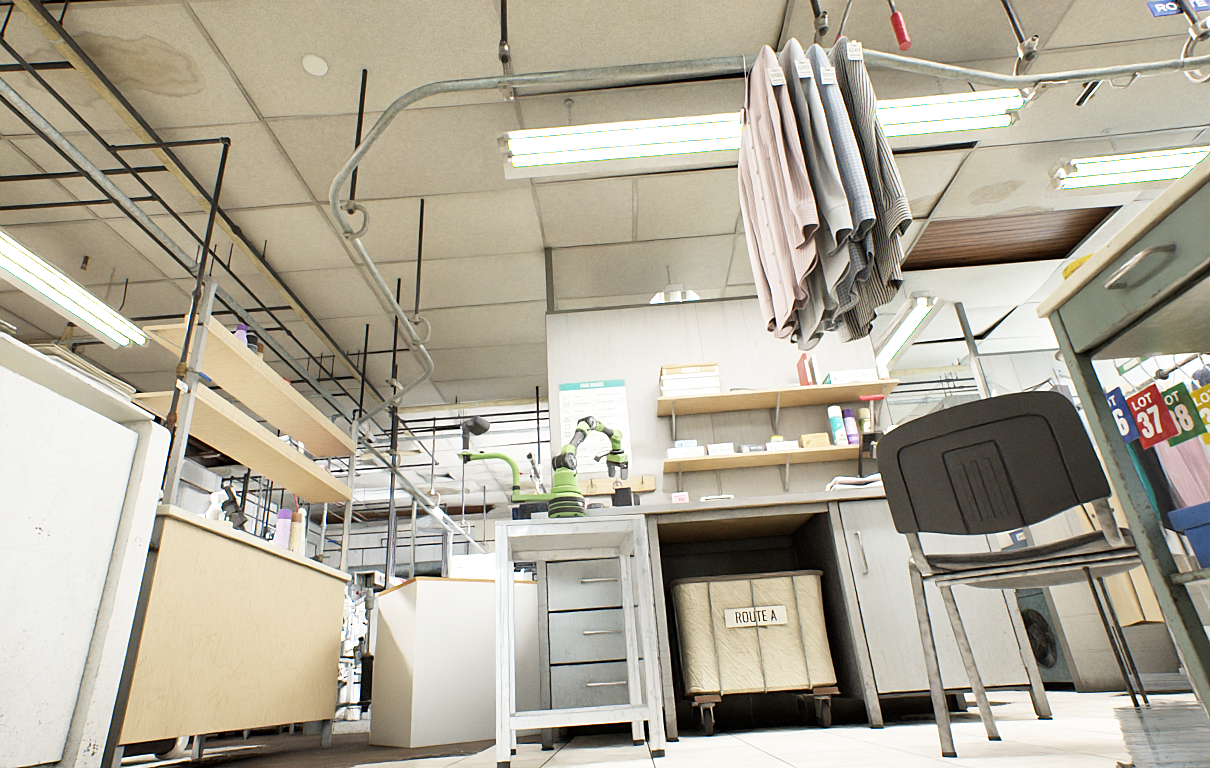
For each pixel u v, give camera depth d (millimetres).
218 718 2630
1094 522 4282
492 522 10786
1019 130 3598
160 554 2367
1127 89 3381
